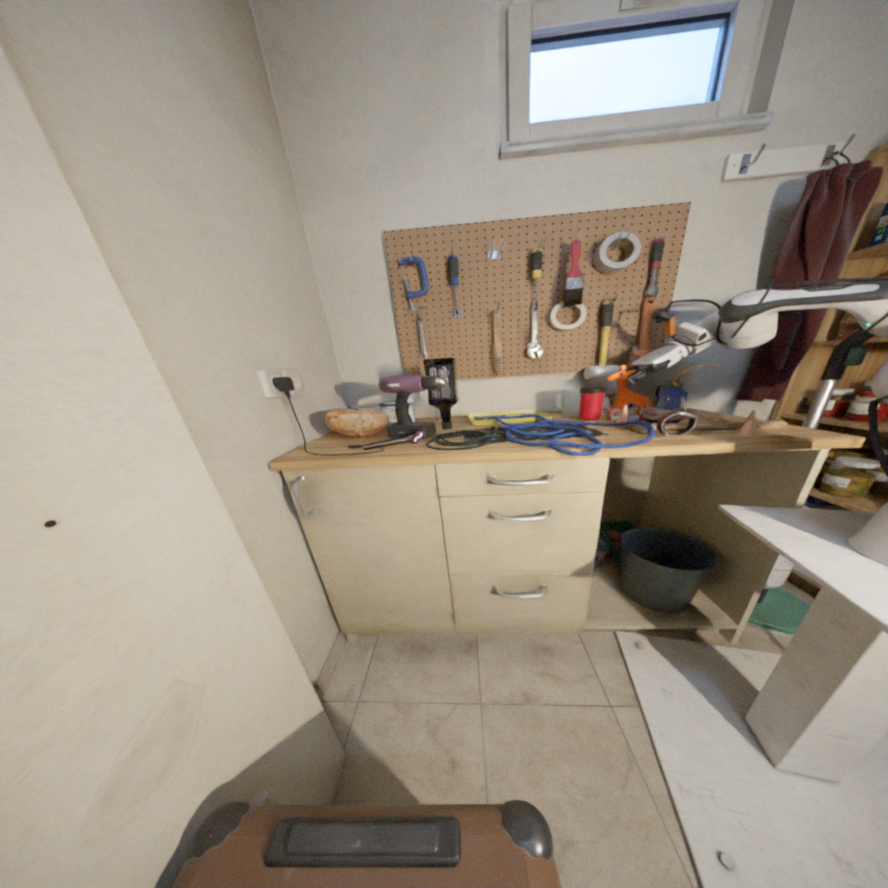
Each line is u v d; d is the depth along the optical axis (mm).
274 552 691
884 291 559
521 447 671
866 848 524
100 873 254
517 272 962
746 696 766
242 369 634
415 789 641
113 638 275
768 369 1007
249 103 727
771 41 776
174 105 520
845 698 512
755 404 1125
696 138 828
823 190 796
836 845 529
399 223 940
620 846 549
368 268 996
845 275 922
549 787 631
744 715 726
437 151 864
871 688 492
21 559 223
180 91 534
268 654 474
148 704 300
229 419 589
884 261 903
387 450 717
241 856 295
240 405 621
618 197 889
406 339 1064
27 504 228
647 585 920
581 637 970
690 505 1037
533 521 734
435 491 708
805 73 768
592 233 911
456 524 749
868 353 1010
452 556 794
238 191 664
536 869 277
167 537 331
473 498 714
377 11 757
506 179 884
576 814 591
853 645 484
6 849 206
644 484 1265
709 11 774
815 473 668
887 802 575
